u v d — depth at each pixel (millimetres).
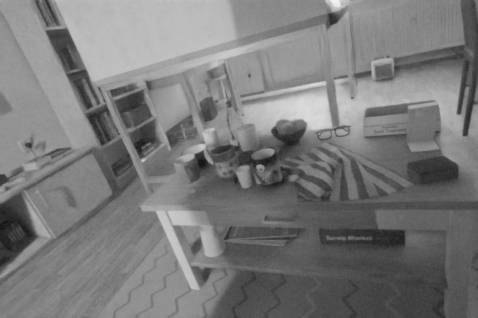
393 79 3205
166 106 3556
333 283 1050
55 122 2288
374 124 993
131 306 1215
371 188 728
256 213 899
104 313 1220
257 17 1179
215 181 1040
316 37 3807
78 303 1326
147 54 1438
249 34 1225
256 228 1197
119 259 1549
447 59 3321
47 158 1921
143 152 2763
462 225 679
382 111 1068
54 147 2266
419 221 721
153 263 1433
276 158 858
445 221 697
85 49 1557
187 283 1249
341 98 3080
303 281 1095
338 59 3748
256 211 895
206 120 3743
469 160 745
